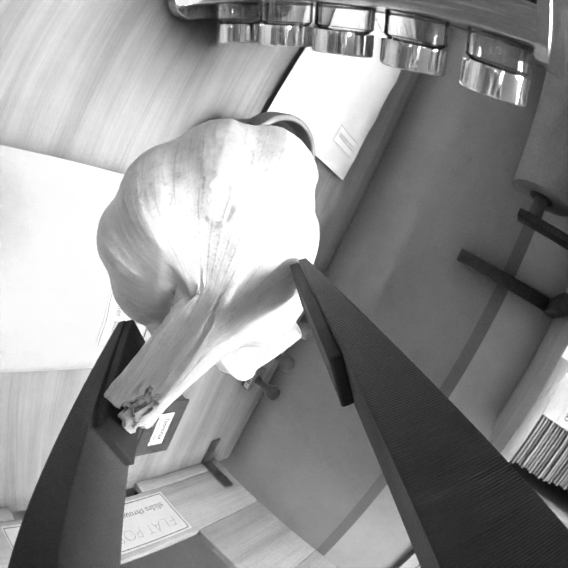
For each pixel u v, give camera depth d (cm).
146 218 7.1
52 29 22.3
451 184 64.9
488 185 60.9
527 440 32.4
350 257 75.4
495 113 60.0
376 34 49.0
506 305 58.1
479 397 59.1
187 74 35.1
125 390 5.7
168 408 57.0
